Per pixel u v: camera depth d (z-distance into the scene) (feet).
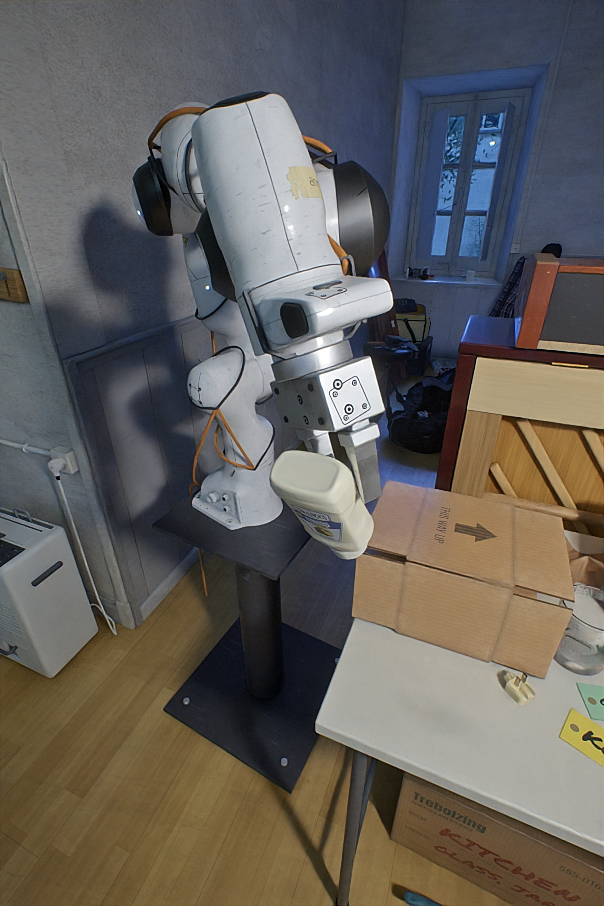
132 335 4.361
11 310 3.602
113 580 4.878
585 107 10.081
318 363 1.098
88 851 3.418
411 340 12.671
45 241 3.321
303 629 5.210
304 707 4.352
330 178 1.284
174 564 5.774
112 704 4.431
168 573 5.684
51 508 4.776
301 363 1.101
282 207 0.987
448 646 2.188
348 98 8.344
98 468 4.177
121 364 4.254
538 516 2.320
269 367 2.864
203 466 5.974
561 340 2.594
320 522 1.276
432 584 2.048
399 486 2.569
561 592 1.863
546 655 1.974
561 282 2.465
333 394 1.052
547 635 1.925
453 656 2.187
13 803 3.696
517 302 3.448
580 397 2.755
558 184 10.882
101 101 3.574
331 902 3.161
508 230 12.336
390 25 9.774
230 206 1.003
